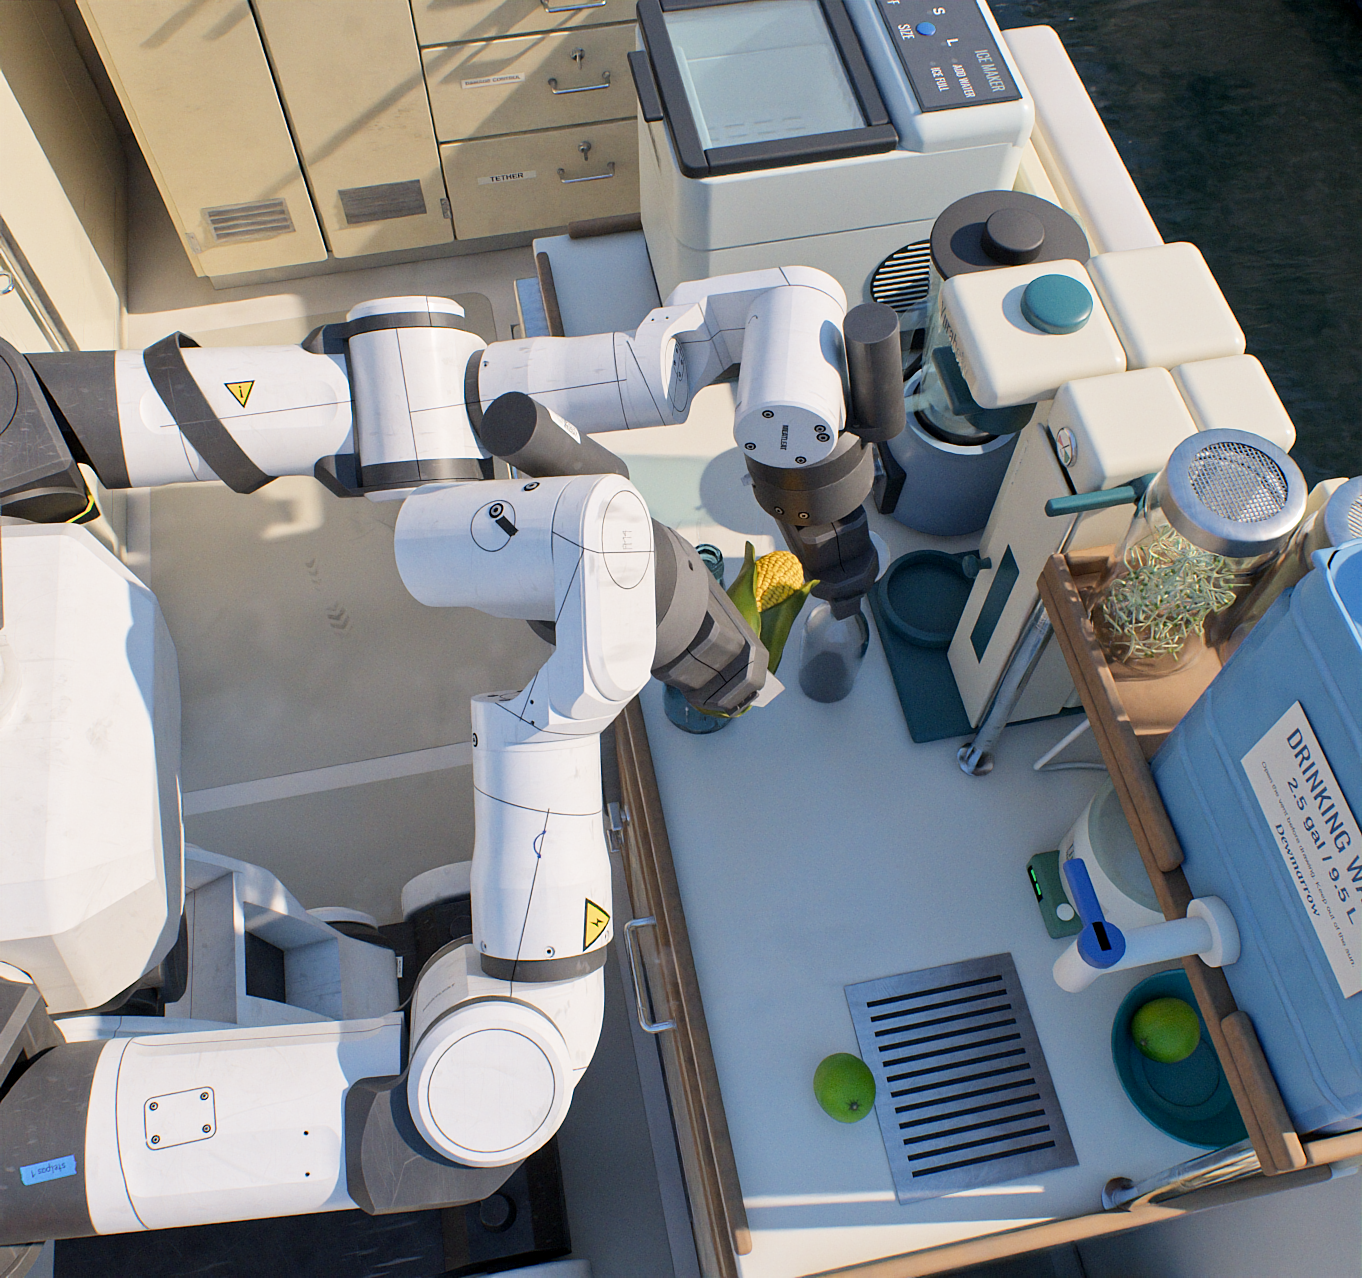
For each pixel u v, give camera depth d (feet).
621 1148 6.156
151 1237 5.443
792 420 2.632
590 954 2.183
